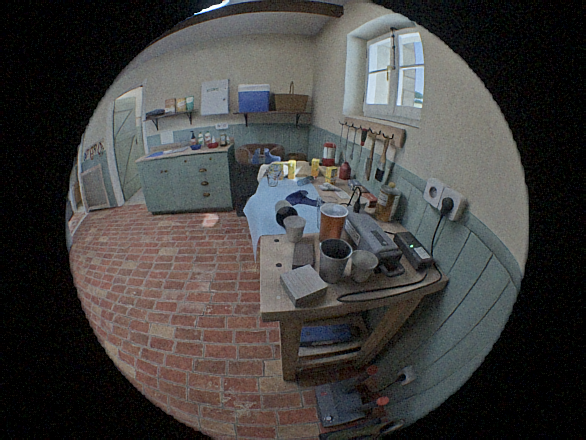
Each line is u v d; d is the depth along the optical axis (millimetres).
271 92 2256
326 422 651
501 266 309
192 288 1481
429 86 513
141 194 3061
